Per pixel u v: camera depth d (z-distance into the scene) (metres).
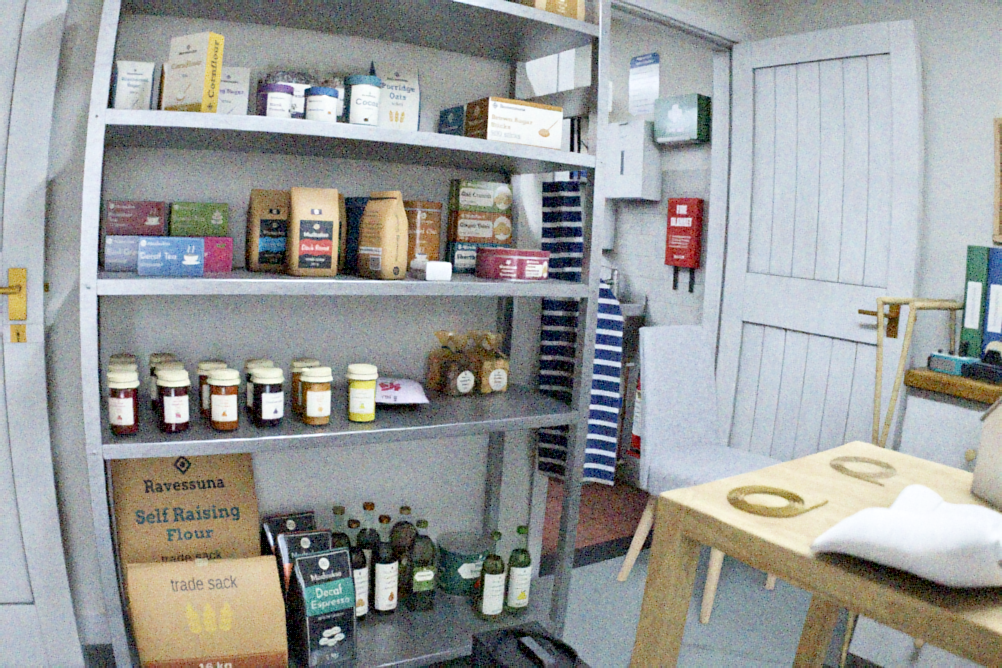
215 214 1.601
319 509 1.937
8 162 1.302
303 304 1.847
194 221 1.578
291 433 1.455
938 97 1.919
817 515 0.571
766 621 1.997
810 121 2.232
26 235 1.346
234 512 1.632
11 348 1.355
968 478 0.645
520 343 2.191
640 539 2.290
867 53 1.976
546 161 1.666
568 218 1.934
